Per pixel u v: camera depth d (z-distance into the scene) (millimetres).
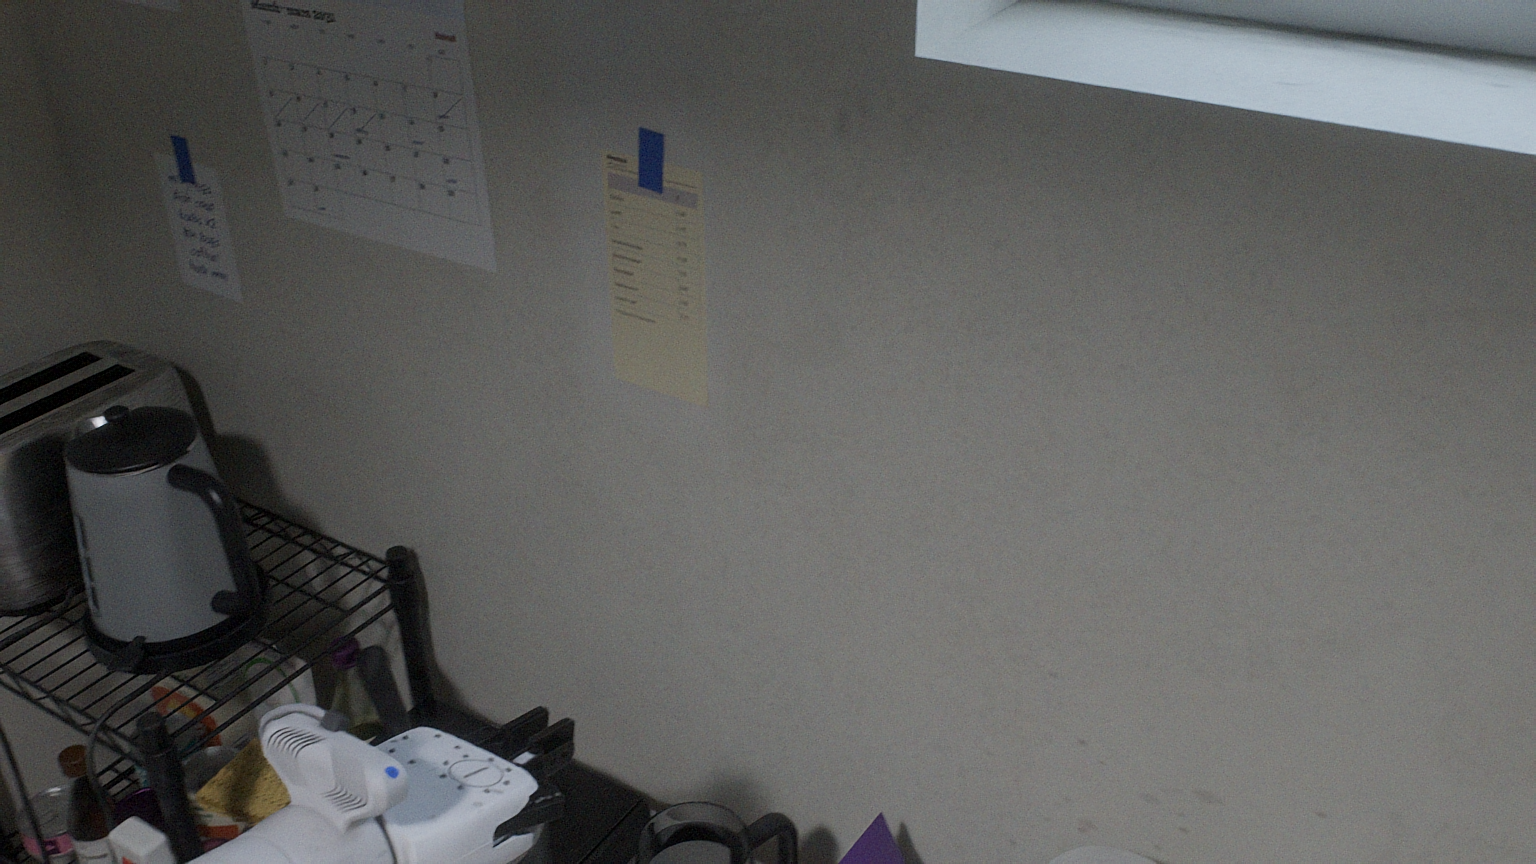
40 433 1401
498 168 1211
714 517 1257
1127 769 1127
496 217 1239
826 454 1152
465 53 1171
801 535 1209
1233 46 963
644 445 1265
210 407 1634
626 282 1187
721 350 1164
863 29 964
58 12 1455
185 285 1550
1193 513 991
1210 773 1084
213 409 1632
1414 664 950
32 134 1535
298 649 1409
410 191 1283
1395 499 906
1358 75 903
